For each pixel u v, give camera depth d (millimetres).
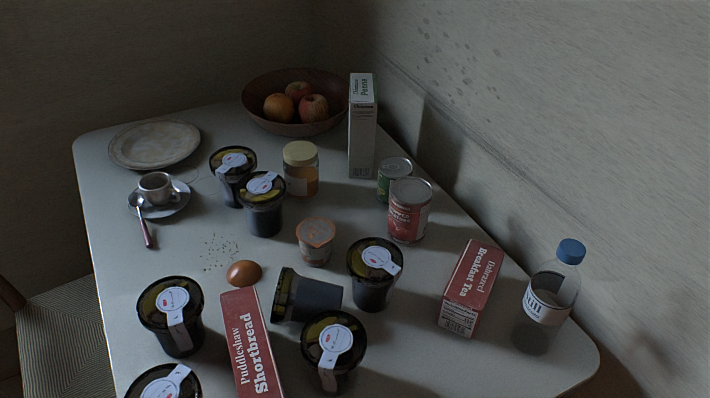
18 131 1287
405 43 1087
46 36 1187
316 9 1455
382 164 990
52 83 1256
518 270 896
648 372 756
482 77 895
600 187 734
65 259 1586
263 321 672
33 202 1422
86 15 1201
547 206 844
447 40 953
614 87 665
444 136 1058
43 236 1501
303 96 1211
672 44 582
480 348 775
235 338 651
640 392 782
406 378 734
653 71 611
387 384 726
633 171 677
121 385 713
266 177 914
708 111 568
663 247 671
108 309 809
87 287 1218
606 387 846
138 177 1059
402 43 1097
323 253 864
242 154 964
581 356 770
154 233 938
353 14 1261
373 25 1187
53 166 1386
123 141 1129
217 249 912
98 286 842
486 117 918
